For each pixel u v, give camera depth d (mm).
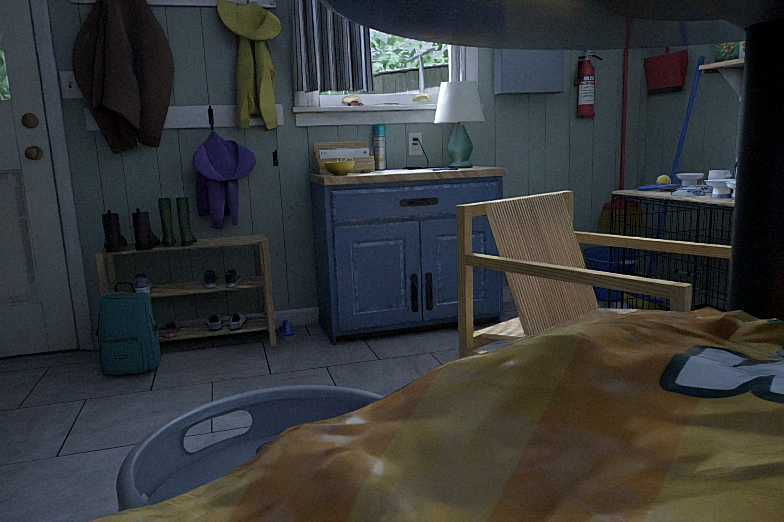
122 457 1869
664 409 140
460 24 623
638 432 133
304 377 2462
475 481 135
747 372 150
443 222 2843
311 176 2979
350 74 2869
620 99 3480
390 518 127
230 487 151
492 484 133
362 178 2690
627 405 144
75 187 2780
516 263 1633
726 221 3047
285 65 2942
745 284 512
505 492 130
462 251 1774
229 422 2082
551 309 1842
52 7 2634
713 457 118
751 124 493
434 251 2855
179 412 2176
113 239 2589
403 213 2781
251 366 2611
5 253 2749
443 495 132
